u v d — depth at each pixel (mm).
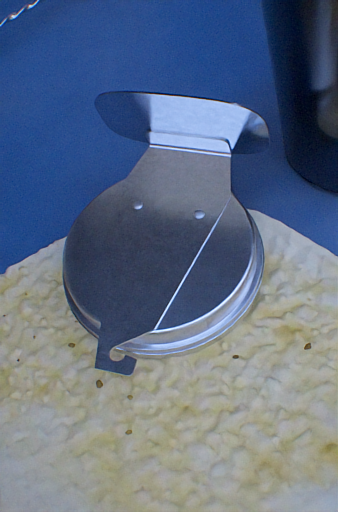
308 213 240
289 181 250
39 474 192
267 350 208
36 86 301
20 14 344
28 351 217
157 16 324
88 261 215
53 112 288
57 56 313
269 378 201
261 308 217
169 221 218
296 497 180
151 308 202
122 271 210
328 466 185
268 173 253
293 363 204
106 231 220
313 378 201
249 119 204
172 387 204
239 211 218
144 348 205
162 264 210
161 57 303
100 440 196
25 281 231
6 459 195
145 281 208
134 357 210
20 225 251
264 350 208
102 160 267
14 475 192
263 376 203
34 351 217
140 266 211
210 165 229
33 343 218
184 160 231
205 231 215
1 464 195
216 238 214
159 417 198
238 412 196
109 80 297
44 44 322
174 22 319
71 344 217
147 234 217
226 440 192
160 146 235
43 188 261
